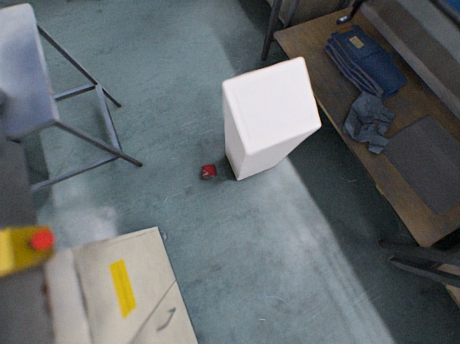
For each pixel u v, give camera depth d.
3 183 0.371
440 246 1.023
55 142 1.125
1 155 0.379
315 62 1.113
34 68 0.563
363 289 0.950
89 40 1.359
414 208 0.878
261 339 0.876
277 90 0.544
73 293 0.366
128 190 1.056
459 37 0.447
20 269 0.324
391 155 0.947
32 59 0.572
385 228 1.041
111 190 1.053
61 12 1.429
